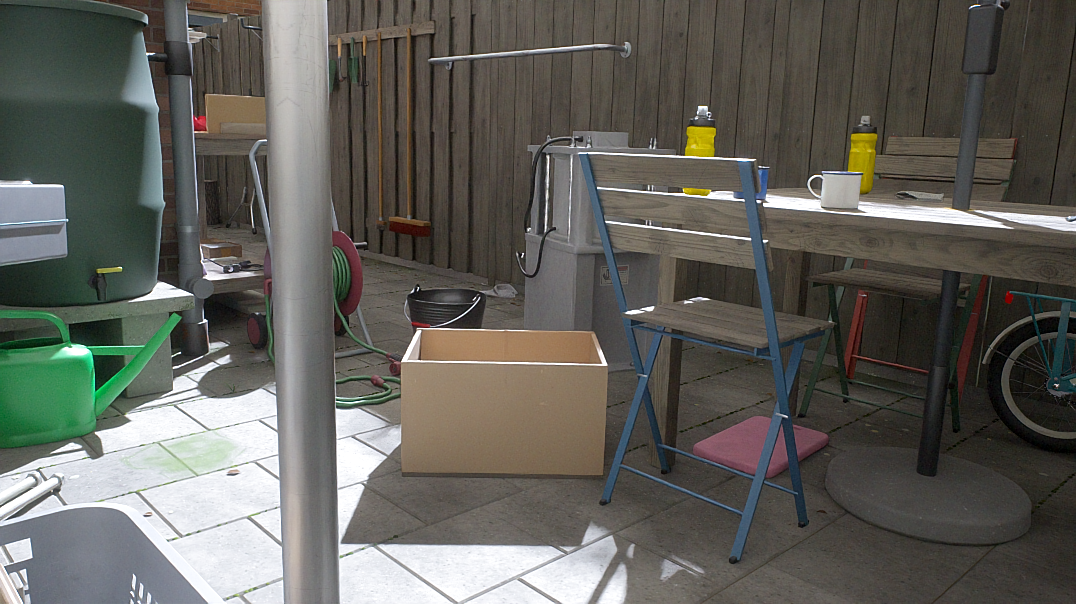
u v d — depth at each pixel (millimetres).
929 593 1634
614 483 1992
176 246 3235
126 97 2490
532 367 2072
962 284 2450
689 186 1623
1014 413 2482
